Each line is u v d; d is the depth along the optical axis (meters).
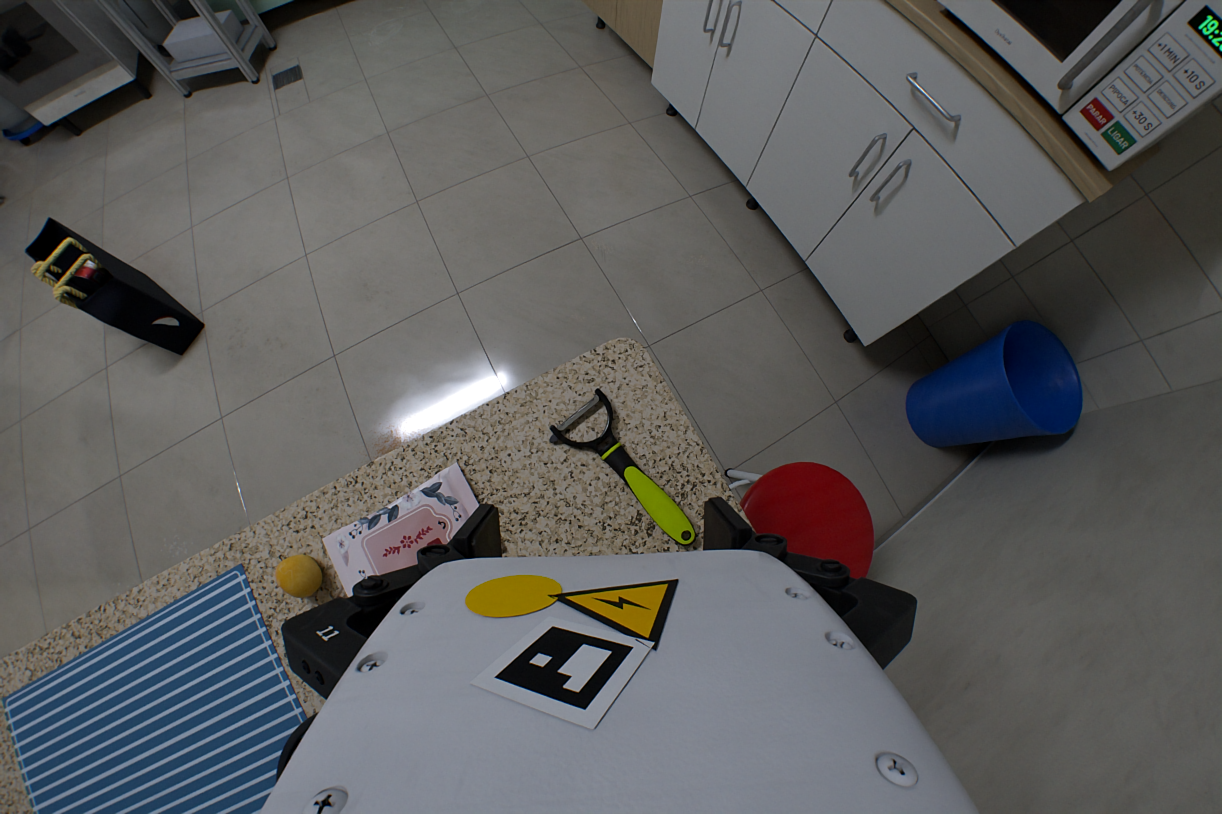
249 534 0.380
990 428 0.976
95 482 1.025
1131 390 0.817
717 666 0.058
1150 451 0.632
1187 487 0.490
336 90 1.567
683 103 1.383
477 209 1.404
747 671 0.057
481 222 1.388
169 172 1.397
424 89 1.583
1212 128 0.478
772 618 0.072
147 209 1.337
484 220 1.391
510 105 1.572
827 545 0.710
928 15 0.585
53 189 1.346
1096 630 0.422
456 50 1.676
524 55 1.682
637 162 1.512
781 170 1.155
